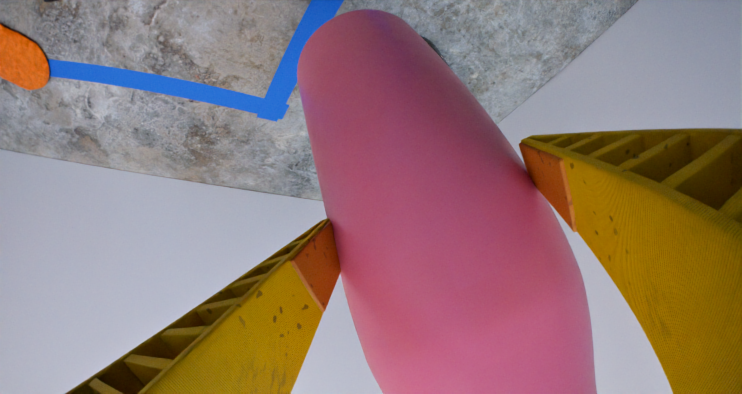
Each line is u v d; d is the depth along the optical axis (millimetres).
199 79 292
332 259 82
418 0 248
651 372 161
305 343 59
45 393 166
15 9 110
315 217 563
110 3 176
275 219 516
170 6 206
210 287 398
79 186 339
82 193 338
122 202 376
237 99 331
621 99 254
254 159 441
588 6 235
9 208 238
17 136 249
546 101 360
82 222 321
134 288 331
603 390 209
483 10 258
